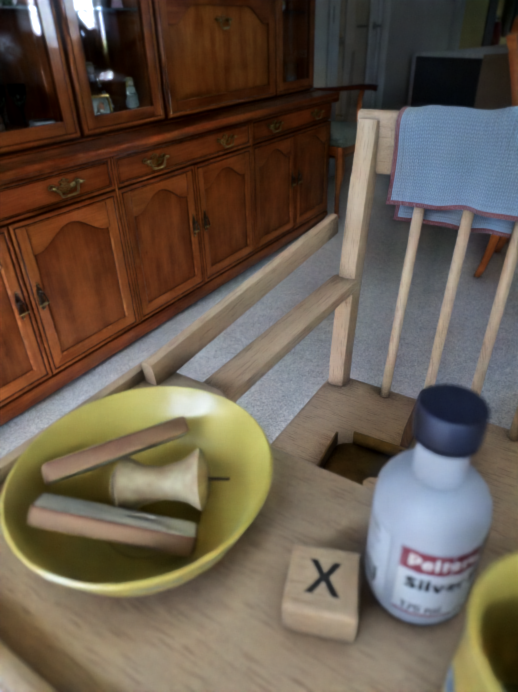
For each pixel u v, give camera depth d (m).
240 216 2.297
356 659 0.261
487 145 0.555
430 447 0.225
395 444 0.662
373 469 0.623
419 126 0.581
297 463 0.380
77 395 1.685
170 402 0.373
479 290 2.276
